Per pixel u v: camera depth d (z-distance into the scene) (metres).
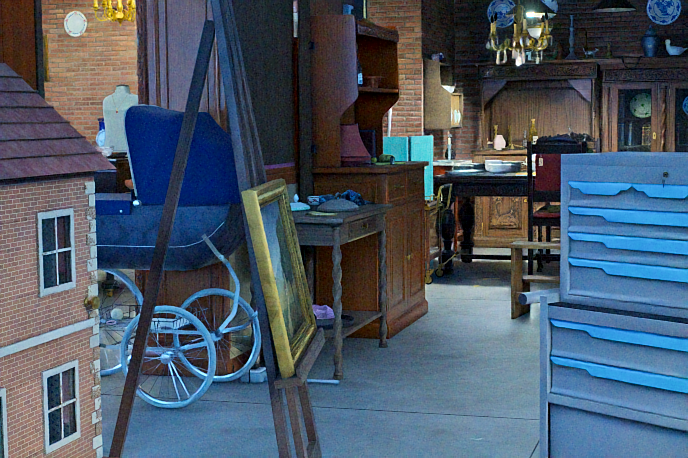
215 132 5.212
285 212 2.862
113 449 2.731
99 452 2.207
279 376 2.489
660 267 2.804
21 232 1.951
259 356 5.743
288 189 6.435
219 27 2.555
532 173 8.980
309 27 6.597
